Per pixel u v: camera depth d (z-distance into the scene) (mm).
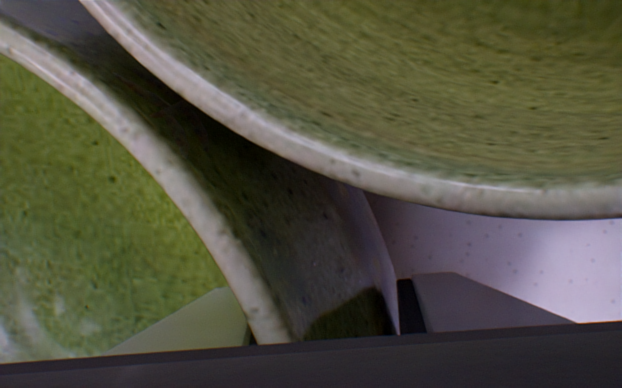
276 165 155
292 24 158
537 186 127
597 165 131
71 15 151
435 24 171
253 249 140
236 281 138
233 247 138
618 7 171
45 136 209
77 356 219
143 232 209
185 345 138
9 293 220
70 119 206
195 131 146
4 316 221
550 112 152
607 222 198
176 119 144
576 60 165
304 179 159
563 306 203
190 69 135
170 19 140
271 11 158
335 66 153
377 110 145
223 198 140
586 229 200
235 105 134
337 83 149
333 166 132
